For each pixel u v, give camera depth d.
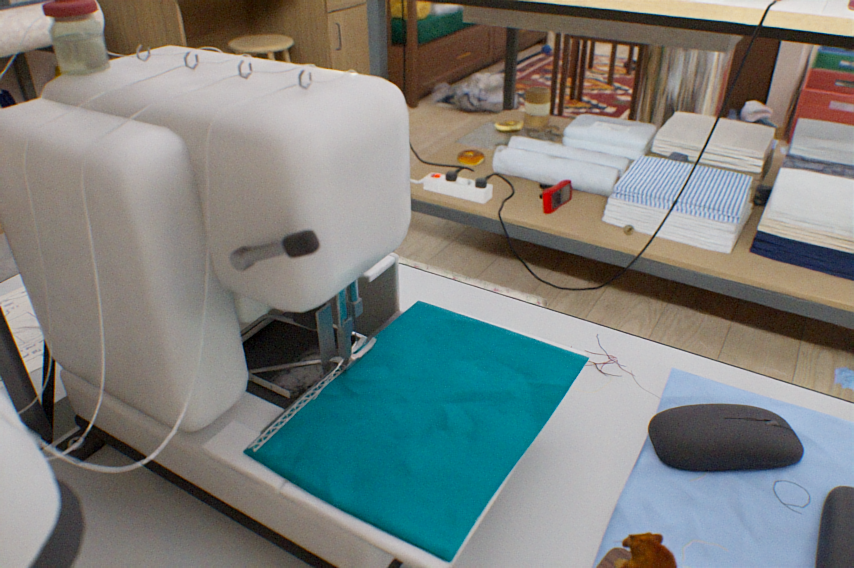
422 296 0.668
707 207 1.768
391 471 0.392
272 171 0.325
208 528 0.432
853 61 3.684
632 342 0.602
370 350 0.482
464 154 2.294
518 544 0.422
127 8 2.576
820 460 0.478
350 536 0.364
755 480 0.463
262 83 0.376
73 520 0.232
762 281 1.640
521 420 0.427
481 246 2.332
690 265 1.717
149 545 0.420
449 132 3.337
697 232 1.777
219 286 0.390
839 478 0.463
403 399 0.446
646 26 1.947
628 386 0.551
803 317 1.957
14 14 2.154
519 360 0.480
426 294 0.671
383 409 0.437
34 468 0.210
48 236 0.376
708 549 0.416
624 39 1.997
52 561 0.218
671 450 0.471
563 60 3.391
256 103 0.343
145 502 0.450
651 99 2.862
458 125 3.428
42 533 0.210
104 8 2.647
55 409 0.537
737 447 0.465
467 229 2.441
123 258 0.345
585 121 2.470
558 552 0.416
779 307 1.637
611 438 0.501
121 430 0.464
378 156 0.379
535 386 0.456
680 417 0.487
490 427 0.423
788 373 1.739
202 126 0.339
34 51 2.589
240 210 0.345
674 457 0.469
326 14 3.133
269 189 0.331
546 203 1.933
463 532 0.355
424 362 0.479
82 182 0.318
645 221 1.846
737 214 1.723
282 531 0.403
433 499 0.374
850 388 1.678
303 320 0.452
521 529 0.432
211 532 0.429
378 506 0.370
